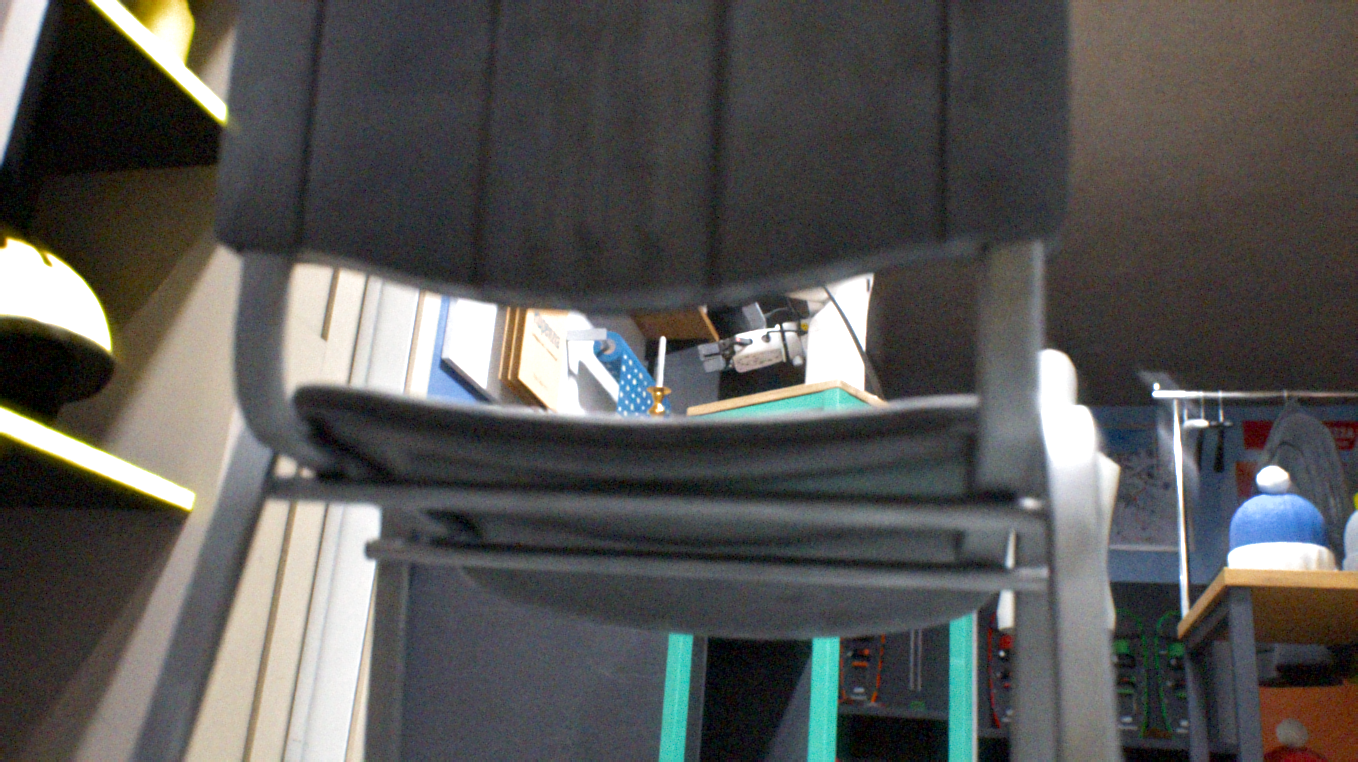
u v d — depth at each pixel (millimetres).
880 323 5406
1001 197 618
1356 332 5072
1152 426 6056
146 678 1136
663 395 2494
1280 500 2506
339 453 772
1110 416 6137
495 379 2651
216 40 1386
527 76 654
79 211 1352
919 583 896
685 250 622
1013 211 617
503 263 641
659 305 643
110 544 1196
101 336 1096
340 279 2275
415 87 678
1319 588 2376
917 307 5209
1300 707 5090
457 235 655
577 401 3168
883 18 636
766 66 636
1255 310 4955
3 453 1024
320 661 2139
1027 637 891
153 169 1345
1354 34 3282
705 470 674
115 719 1130
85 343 1076
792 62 635
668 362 6787
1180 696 5519
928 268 4845
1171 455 5994
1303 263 4538
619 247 628
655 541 933
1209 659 5644
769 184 626
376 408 720
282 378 701
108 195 1349
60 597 1190
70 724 1140
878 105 629
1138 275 4747
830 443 657
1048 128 625
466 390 2554
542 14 654
